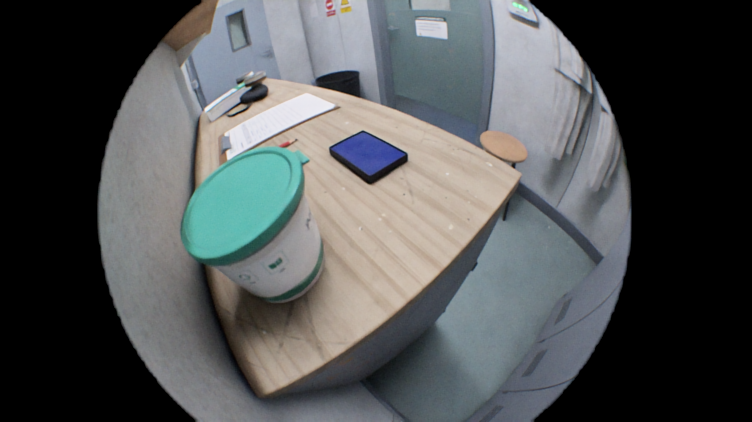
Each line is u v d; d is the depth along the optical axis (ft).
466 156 1.083
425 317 1.502
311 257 0.656
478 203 0.872
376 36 5.036
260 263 0.489
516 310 2.943
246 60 6.165
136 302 0.248
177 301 0.484
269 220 0.441
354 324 0.631
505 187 0.911
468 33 3.314
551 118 2.655
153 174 0.676
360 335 0.606
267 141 1.472
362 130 1.267
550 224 3.883
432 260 0.741
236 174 0.595
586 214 2.893
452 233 0.798
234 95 2.316
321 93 2.009
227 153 1.464
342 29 5.808
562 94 2.082
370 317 0.641
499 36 2.556
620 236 0.978
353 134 1.248
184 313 0.484
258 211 0.475
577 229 3.247
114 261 0.203
